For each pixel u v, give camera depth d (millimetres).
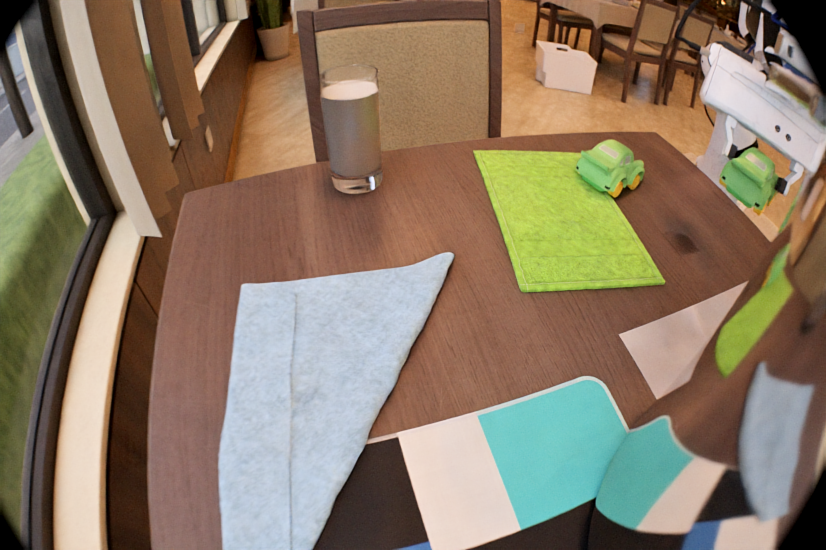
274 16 3079
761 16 268
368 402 311
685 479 139
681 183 546
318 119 824
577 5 2578
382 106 838
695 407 158
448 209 490
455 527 251
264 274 424
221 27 2352
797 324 90
